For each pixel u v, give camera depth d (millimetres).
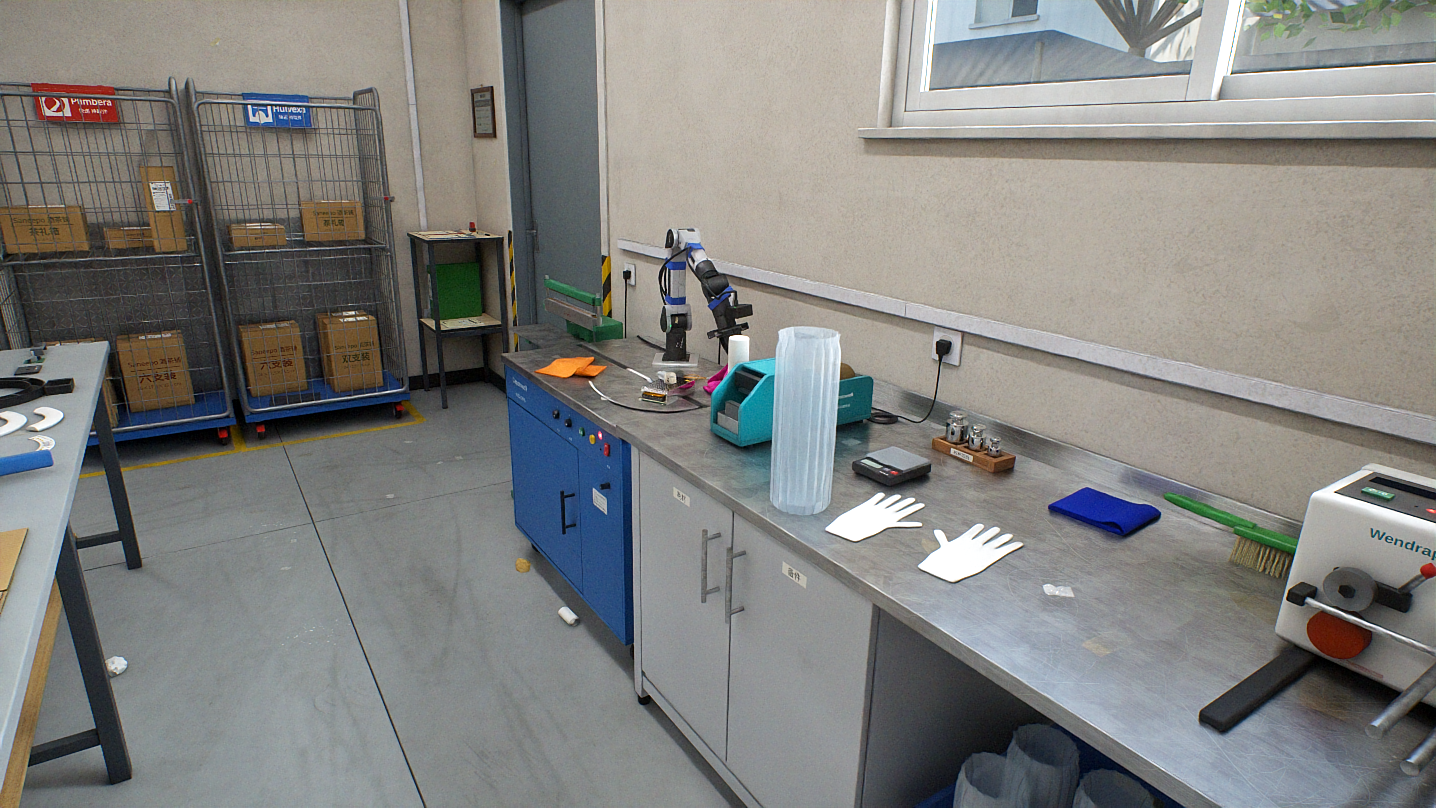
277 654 2348
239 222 4156
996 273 1785
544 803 1835
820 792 1499
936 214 1900
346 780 1890
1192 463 1488
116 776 1863
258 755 1962
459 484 3543
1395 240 1189
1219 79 1414
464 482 3565
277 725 2063
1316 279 1280
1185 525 1463
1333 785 861
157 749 1975
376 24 4261
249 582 2727
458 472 3672
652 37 2840
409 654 2360
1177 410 1496
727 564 1571
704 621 1779
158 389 3932
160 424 3684
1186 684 1022
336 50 4193
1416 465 1209
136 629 2455
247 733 2034
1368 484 1052
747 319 2617
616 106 3140
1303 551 1050
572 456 2347
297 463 3740
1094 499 1540
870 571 1282
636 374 2520
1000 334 1777
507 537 3073
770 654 1571
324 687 2210
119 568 2800
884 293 2082
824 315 2294
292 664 2305
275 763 1937
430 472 3666
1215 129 1342
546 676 2273
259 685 2213
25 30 3527
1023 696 1025
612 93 3151
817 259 2282
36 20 3538
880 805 1460
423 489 3485
